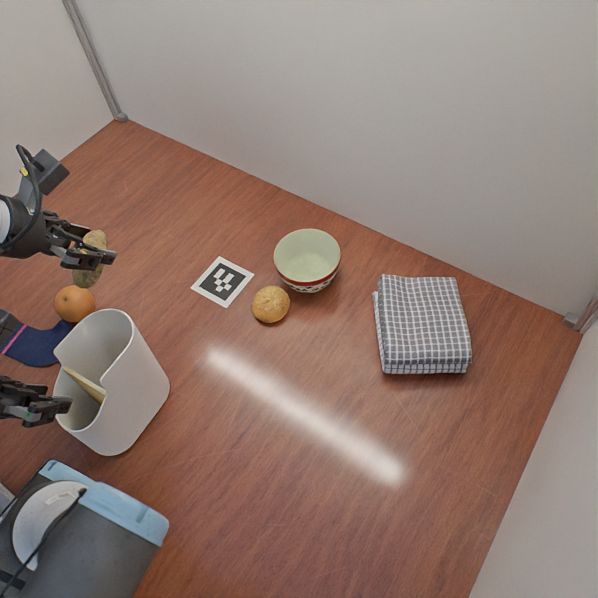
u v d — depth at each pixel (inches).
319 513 30.12
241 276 40.45
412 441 32.13
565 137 26.90
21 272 42.31
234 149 45.70
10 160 45.91
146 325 38.47
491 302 37.48
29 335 38.56
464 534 28.95
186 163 48.56
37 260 42.94
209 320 38.33
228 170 47.59
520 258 34.88
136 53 44.02
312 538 29.38
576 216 29.93
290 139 40.16
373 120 33.79
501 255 35.73
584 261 31.91
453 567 28.06
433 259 40.07
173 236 43.39
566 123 26.33
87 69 48.33
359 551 28.83
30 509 20.67
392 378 34.64
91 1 42.51
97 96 50.49
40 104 45.98
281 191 45.53
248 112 40.83
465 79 27.87
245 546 29.39
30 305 40.31
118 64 46.89
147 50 42.80
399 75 30.15
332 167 39.60
